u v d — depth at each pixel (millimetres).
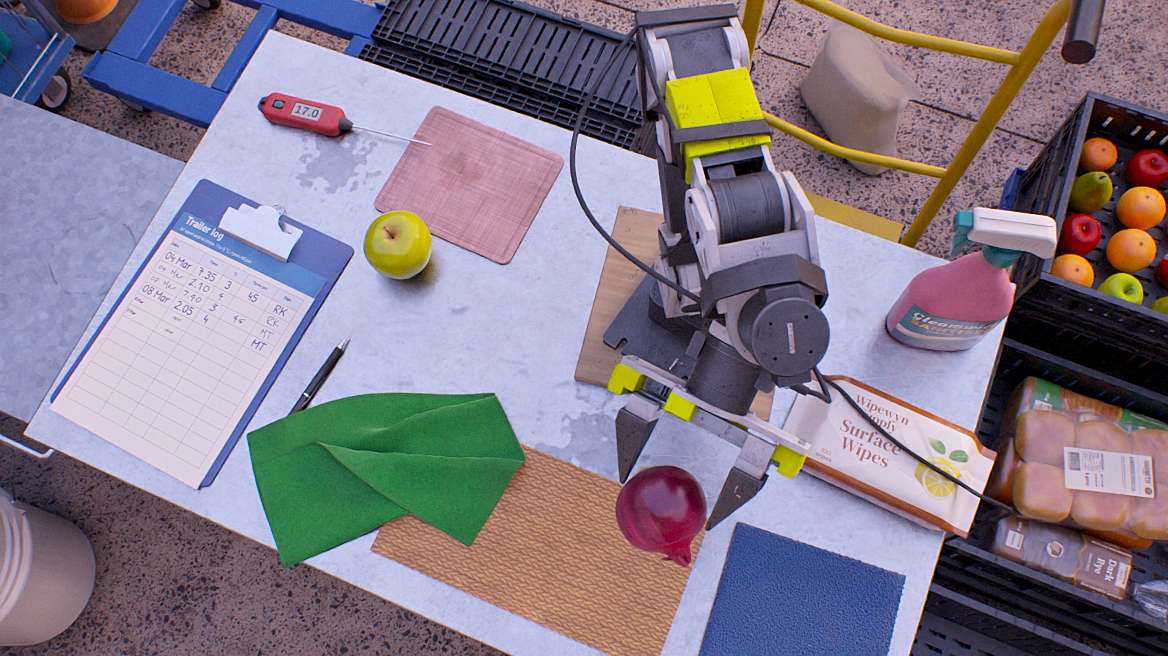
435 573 1023
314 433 1083
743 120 756
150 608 1908
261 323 1128
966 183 2154
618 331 1087
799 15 2326
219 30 2382
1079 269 1594
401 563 1028
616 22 2340
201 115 2104
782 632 983
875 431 1006
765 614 989
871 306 1110
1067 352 1759
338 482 1062
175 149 2269
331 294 1143
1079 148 1630
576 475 1052
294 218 1180
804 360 676
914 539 1019
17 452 2030
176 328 1130
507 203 1170
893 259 1129
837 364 1088
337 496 1057
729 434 758
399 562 1028
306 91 1242
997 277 927
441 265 1150
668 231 941
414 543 1034
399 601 1019
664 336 1082
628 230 1139
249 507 1060
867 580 993
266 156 1211
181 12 2406
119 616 1905
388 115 1224
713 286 694
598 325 1100
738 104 763
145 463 1081
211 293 1143
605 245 1150
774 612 990
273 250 1152
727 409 749
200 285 1148
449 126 1210
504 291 1135
